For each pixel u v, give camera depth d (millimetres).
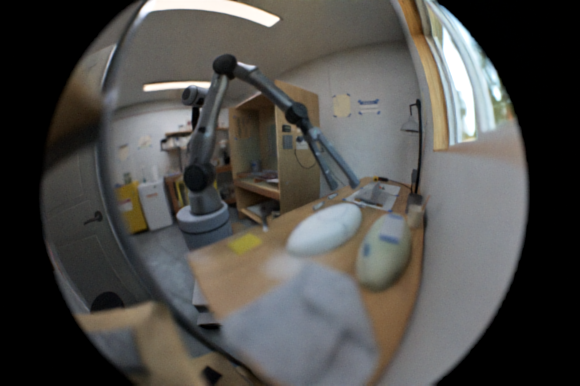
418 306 173
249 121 2268
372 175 1458
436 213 328
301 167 1684
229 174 3420
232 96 2864
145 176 2100
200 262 384
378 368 85
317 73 1545
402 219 420
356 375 85
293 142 1525
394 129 1147
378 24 547
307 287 295
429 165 620
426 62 324
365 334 155
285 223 621
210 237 656
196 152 610
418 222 460
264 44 1147
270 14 611
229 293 289
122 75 642
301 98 1473
